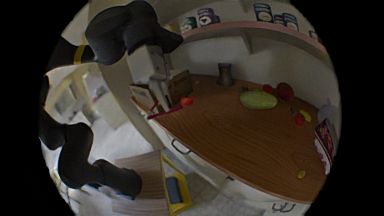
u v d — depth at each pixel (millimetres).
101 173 160
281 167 122
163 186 317
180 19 460
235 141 224
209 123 295
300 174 68
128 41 107
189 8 324
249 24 127
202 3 261
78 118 1786
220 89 459
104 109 1460
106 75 471
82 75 1737
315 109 161
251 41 310
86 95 2206
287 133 178
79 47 67
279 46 220
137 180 316
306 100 226
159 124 344
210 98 409
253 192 222
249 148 196
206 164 358
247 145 204
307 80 174
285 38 112
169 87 367
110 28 67
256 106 199
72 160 71
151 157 444
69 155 68
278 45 221
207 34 303
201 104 386
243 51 396
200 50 585
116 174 224
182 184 698
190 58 696
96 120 2686
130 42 107
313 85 145
